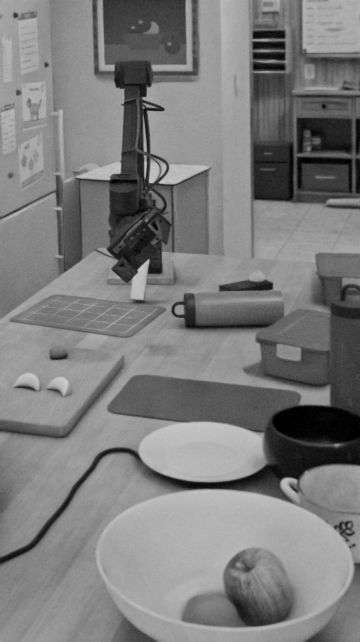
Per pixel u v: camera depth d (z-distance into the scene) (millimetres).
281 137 8043
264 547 1262
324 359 1861
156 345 2118
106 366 1949
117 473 1564
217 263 2730
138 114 2268
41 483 1539
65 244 4385
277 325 1993
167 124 5012
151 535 1271
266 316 2194
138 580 1210
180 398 1833
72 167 5223
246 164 5469
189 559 1261
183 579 1238
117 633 1175
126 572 1211
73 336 2189
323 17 7799
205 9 4872
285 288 2487
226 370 1969
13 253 4617
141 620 1071
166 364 2010
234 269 2667
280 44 7949
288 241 6581
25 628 1190
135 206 2011
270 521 1276
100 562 1153
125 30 5010
